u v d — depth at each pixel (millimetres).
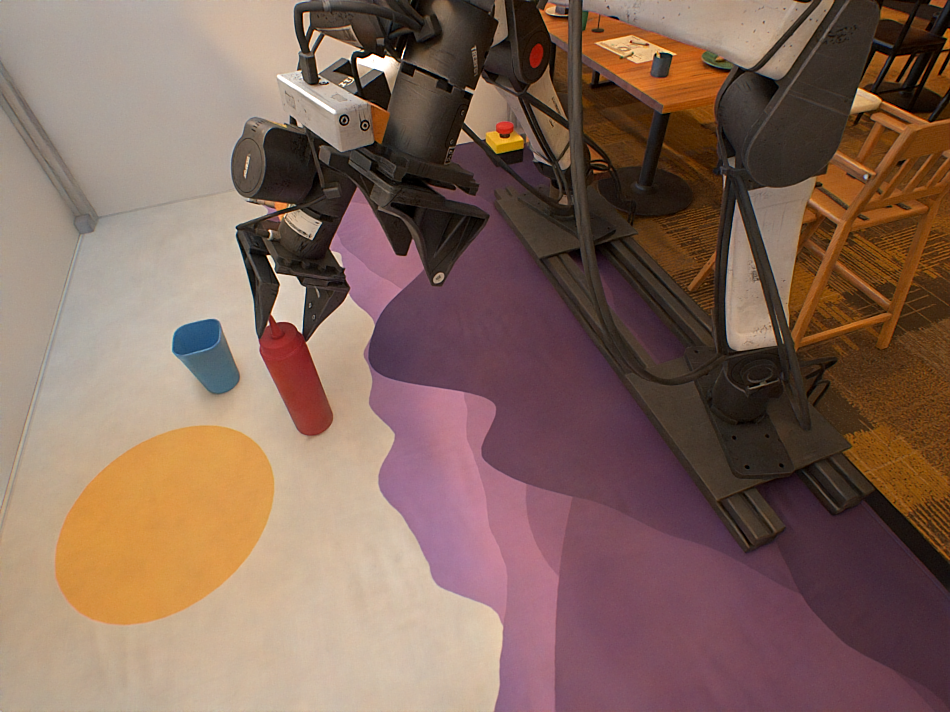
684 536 598
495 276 928
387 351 812
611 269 931
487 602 556
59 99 947
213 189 1155
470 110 1230
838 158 1490
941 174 1511
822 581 558
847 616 534
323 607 558
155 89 988
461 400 742
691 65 2068
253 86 1042
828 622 530
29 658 531
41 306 860
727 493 583
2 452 678
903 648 511
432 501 638
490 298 889
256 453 693
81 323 881
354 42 355
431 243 421
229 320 873
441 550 596
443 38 345
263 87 1049
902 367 1922
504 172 1179
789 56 334
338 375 782
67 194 1035
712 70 2026
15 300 795
